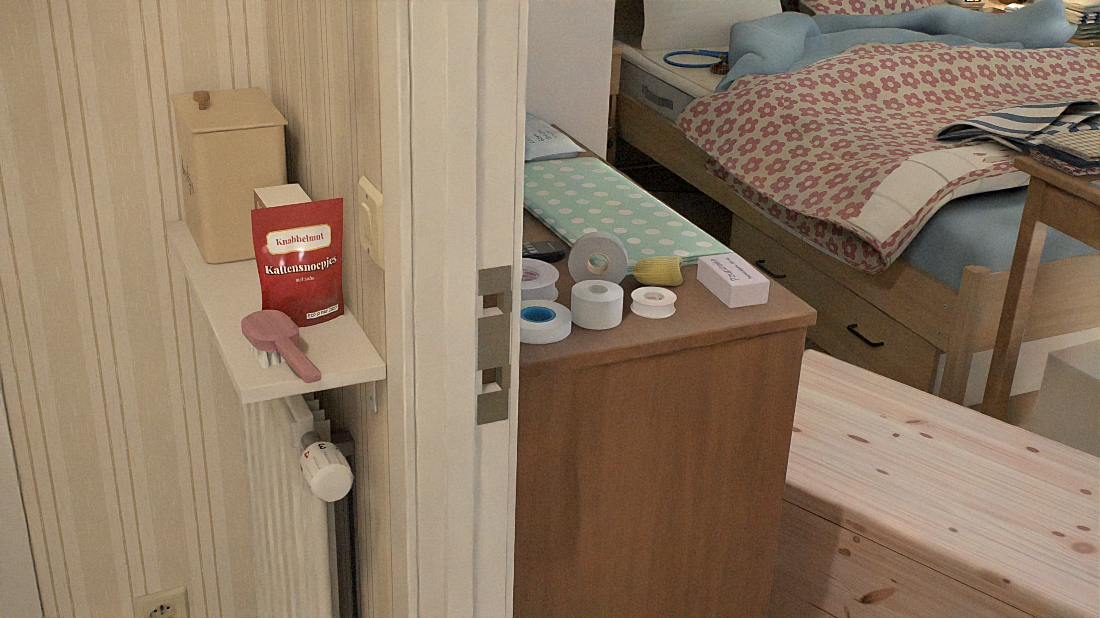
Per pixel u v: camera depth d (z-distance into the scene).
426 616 1.365
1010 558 1.948
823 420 2.307
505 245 1.211
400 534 1.338
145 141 1.625
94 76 1.565
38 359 1.687
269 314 1.339
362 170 1.300
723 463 1.646
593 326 1.522
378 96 1.205
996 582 1.913
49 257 1.636
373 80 1.212
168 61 1.595
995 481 2.143
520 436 1.488
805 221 3.253
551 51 2.245
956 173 2.894
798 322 1.588
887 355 3.160
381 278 1.296
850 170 3.106
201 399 1.812
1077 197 2.598
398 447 1.290
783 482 1.709
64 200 1.614
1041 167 2.629
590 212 1.831
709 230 4.215
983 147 3.023
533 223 1.826
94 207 1.633
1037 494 2.111
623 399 1.530
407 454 1.271
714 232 4.201
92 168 1.611
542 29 2.220
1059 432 2.809
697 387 1.572
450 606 1.358
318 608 1.497
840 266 3.278
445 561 1.336
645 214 1.832
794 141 3.327
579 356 1.467
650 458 1.589
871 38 4.111
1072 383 2.751
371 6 1.181
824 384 2.430
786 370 1.623
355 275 1.395
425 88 1.109
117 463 1.799
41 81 1.542
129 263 1.684
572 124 2.325
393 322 1.234
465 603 1.365
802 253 3.428
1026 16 4.102
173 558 1.903
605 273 1.612
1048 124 2.961
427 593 1.352
